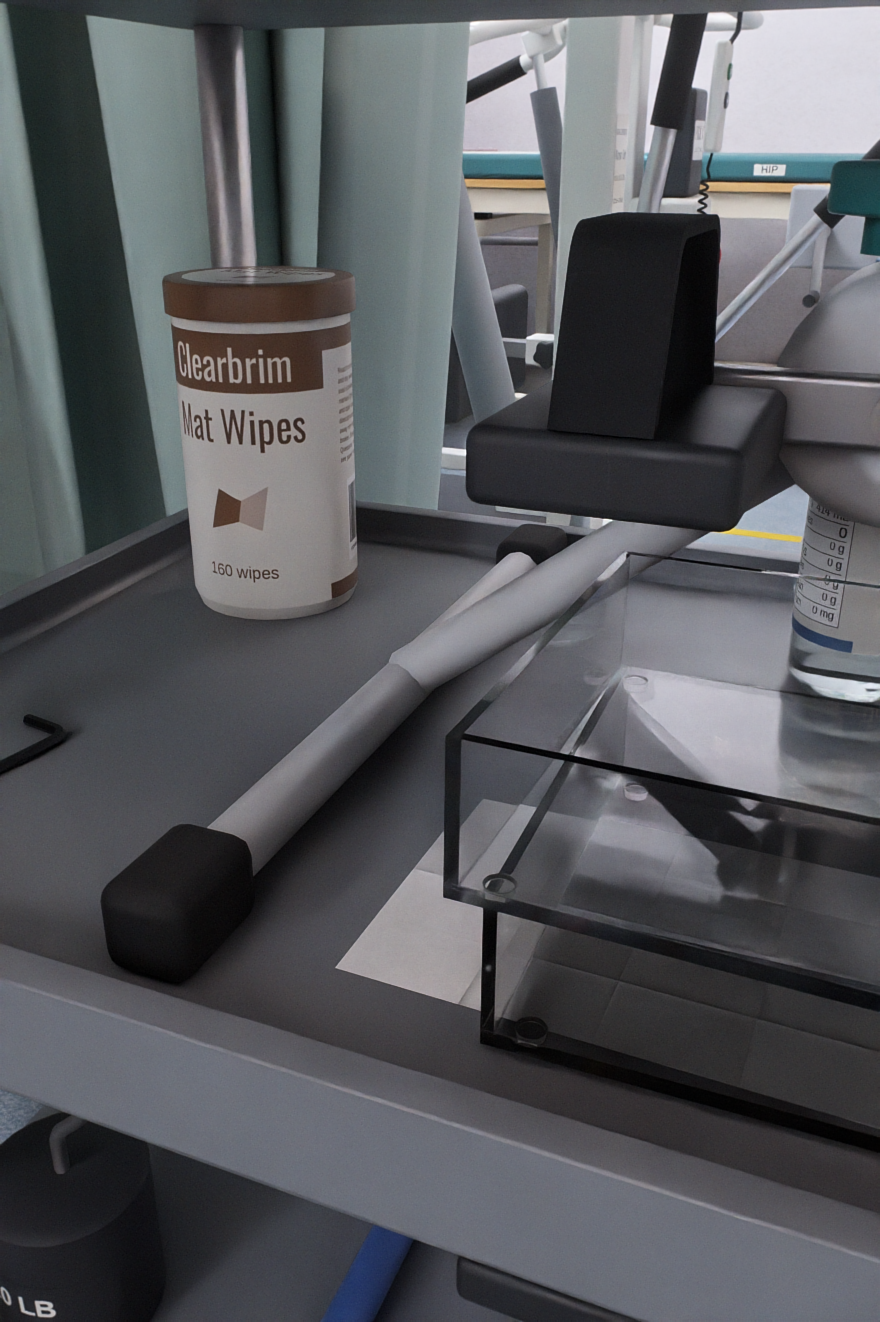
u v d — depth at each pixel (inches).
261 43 36.54
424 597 27.49
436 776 19.74
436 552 30.50
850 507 16.06
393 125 31.88
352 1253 26.66
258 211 37.96
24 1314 23.46
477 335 54.25
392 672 20.86
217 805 18.87
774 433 14.05
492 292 88.36
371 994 14.70
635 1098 13.10
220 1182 28.48
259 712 21.95
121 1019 13.08
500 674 23.52
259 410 24.11
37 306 39.53
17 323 40.68
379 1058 13.67
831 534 21.20
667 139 42.35
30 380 41.05
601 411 12.41
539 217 135.20
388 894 16.65
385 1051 13.78
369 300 33.13
